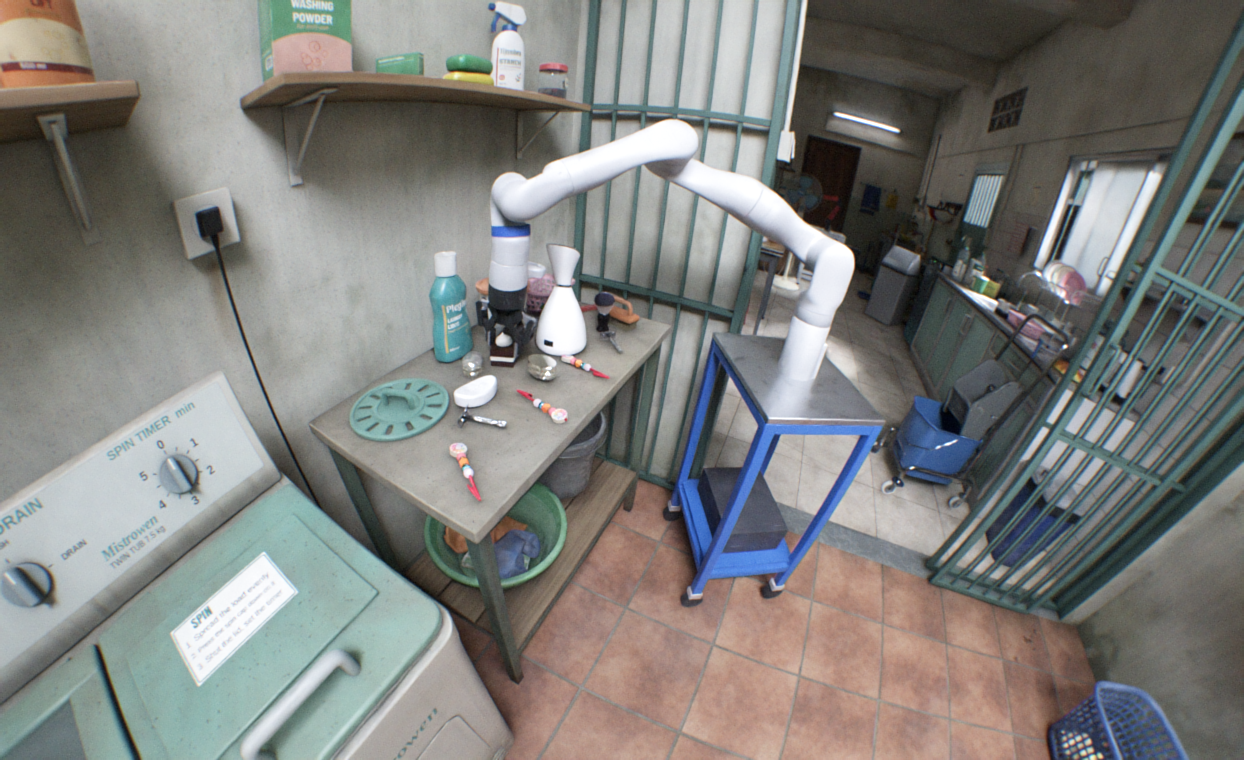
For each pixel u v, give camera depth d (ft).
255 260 1.581
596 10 2.706
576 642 3.608
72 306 0.828
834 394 2.831
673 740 2.854
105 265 0.909
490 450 2.129
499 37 2.088
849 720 2.870
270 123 1.334
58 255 0.728
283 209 1.614
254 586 1.082
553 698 3.126
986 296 7.403
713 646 3.623
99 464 0.875
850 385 2.979
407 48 1.766
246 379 1.741
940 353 8.000
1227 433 1.641
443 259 2.462
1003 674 2.925
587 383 2.742
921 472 5.197
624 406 5.181
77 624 0.712
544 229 3.889
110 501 0.897
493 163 2.897
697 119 3.082
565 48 2.963
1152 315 1.650
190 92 0.936
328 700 0.866
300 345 2.012
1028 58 5.778
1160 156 2.656
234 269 1.491
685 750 2.774
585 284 4.539
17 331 0.658
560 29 2.781
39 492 0.674
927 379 8.463
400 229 2.387
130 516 0.958
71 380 0.884
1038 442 4.022
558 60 2.968
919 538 4.756
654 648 3.598
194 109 0.987
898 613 3.813
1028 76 5.912
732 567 3.640
